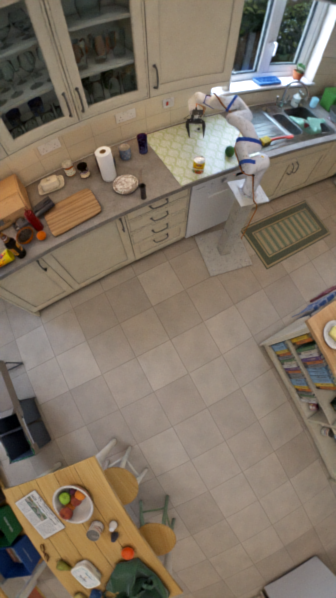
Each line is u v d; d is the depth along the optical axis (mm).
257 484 1827
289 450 1899
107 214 1479
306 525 1677
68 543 1094
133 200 1505
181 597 1492
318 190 2637
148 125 1623
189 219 2021
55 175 1503
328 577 1196
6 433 1624
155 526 1371
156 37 807
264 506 1764
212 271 2336
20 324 2227
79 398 2049
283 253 2393
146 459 1910
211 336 2187
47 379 2091
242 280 2324
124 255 2071
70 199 1500
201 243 2415
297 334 1487
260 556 1610
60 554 1066
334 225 2502
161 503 1799
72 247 1612
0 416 1575
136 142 1654
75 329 2213
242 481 1840
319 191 2633
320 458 1862
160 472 1878
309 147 1702
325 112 1834
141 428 1983
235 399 2038
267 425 1969
